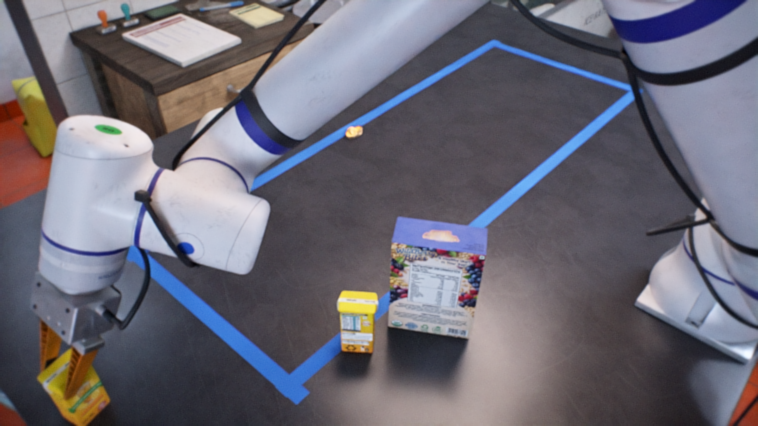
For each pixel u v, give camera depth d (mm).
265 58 1765
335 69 675
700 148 570
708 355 952
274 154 769
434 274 882
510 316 1007
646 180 1315
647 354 951
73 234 654
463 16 644
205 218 667
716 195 617
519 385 902
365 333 910
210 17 1845
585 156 1384
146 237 665
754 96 506
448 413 864
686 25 471
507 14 2051
